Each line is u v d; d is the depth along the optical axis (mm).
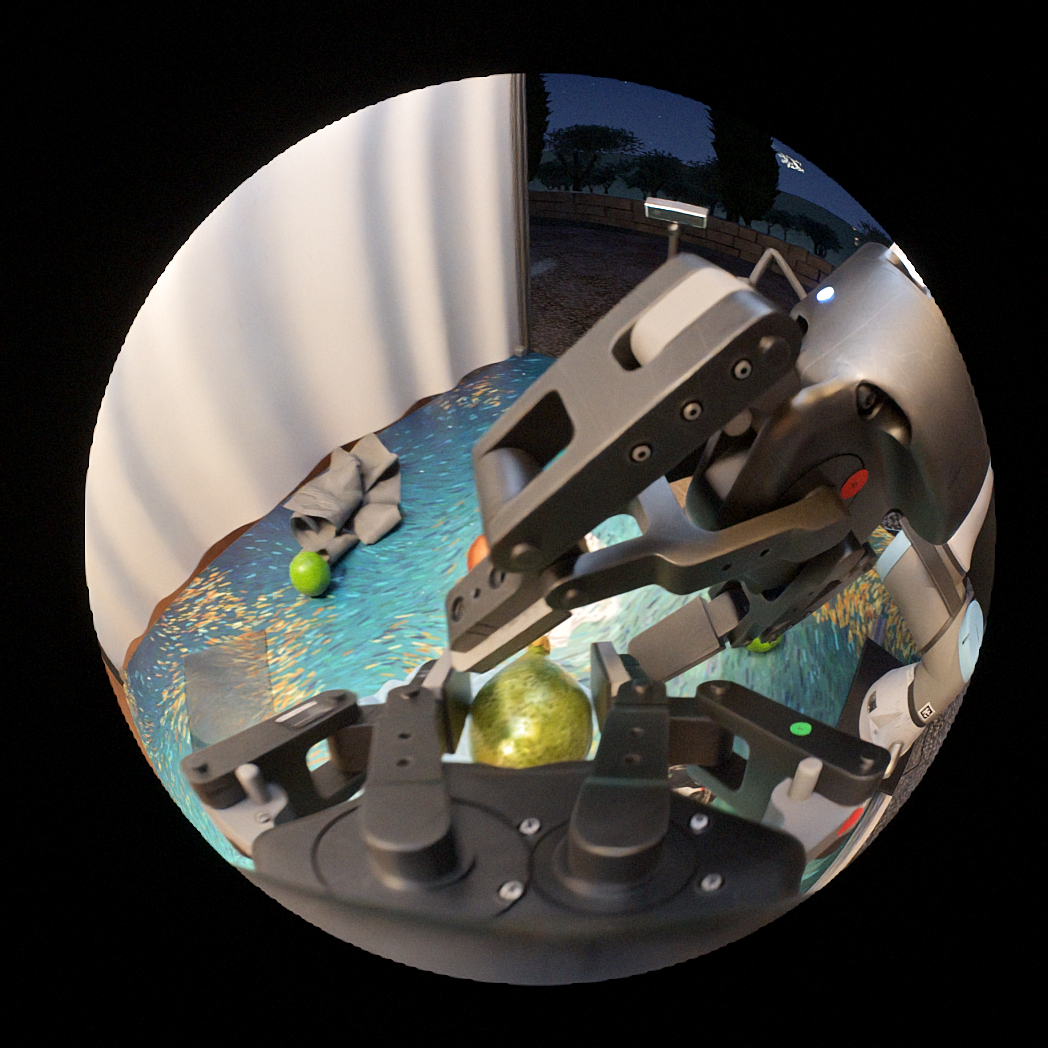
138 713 329
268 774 60
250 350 453
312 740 75
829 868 220
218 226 258
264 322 455
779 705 78
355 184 401
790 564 101
